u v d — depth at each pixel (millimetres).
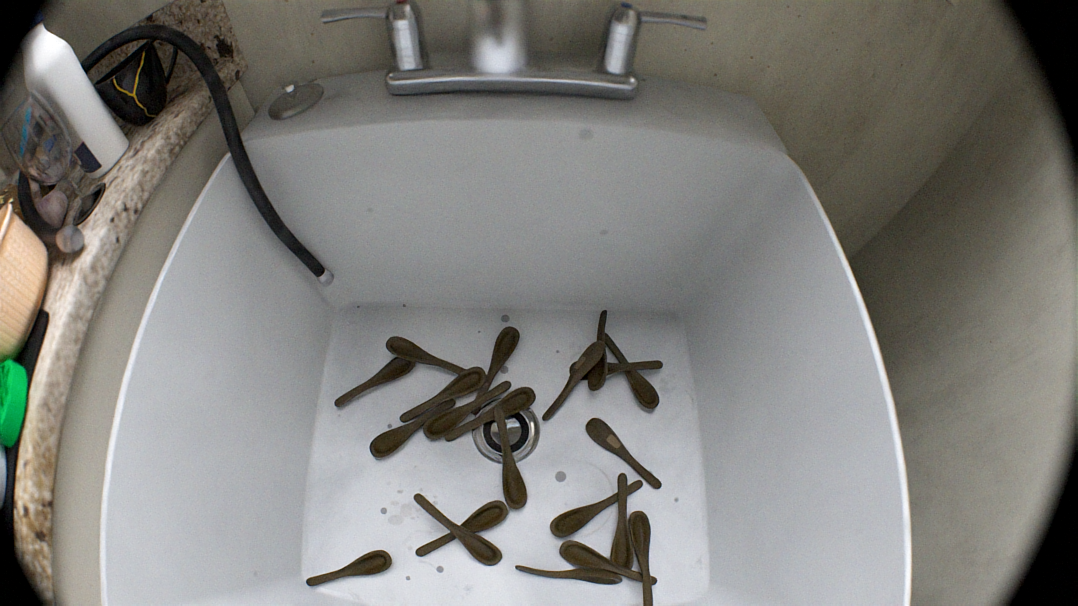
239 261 331
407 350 515
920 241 467
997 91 213
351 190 378
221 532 256
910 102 317
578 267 499
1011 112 198
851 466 223
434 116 315
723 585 355
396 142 330
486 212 414
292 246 410
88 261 164
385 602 367
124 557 134
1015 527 161
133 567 139
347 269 499
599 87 321
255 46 311
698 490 451
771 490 320
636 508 441
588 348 517
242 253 336
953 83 255
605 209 408
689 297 542
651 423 497
